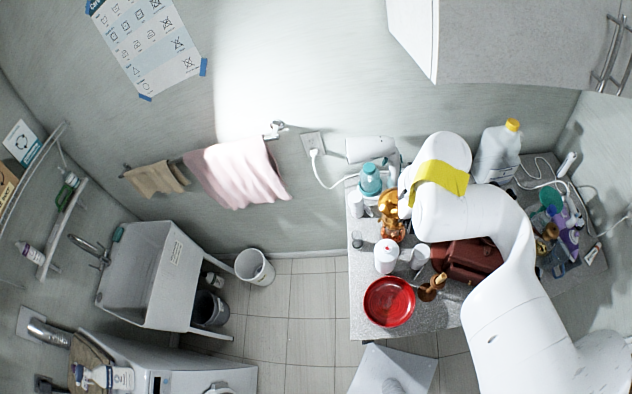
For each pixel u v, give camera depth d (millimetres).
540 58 215
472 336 137
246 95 657
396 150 673
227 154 750
